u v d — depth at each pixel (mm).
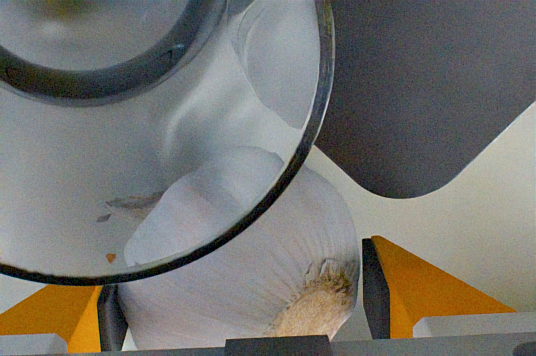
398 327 192
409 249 258
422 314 179
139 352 147
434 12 193
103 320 204
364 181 204
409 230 256
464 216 257
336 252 212
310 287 209
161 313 206
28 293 245
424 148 203
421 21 193
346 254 218
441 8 193
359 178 204
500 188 255
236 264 203
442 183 207
